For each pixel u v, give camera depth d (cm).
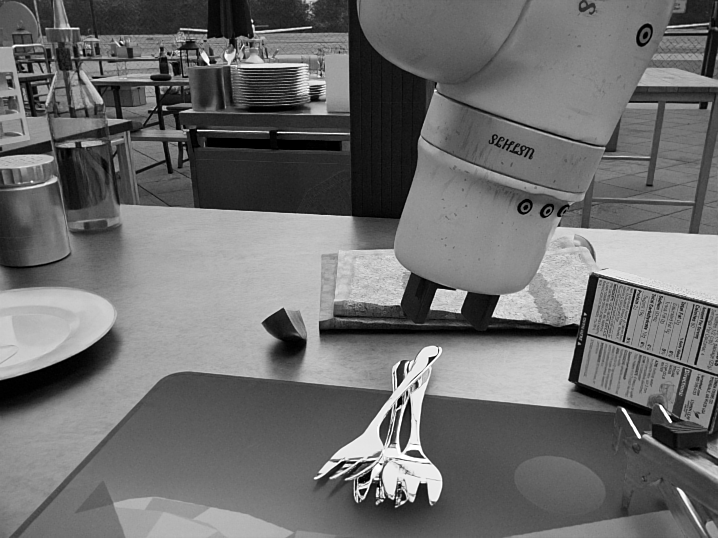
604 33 23.1
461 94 25.3
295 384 40.9
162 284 58.0
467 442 35.0
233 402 39.0
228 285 57.6
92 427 37.3
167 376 42.0
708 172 330.9
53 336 47.1
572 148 24.8
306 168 197.2
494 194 26.2
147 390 41.1
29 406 39.5
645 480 28.3
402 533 28.8
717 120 321.4
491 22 21.6
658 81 340.7
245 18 724.2
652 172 453.2
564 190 25.7
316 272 60.4
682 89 314.6
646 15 23.5
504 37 22.2
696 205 337.9
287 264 62.5
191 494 31.4
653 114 812.4
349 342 46.9
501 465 33.1
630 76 24.6
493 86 24.3
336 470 32.9
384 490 30.3
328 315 49.1
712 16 813.8
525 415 37.4
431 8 21.4
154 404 38.9
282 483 32.1
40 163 60.8
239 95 204.6
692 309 35.0
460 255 27.3
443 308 47.4
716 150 580.7
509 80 23.9
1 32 654.9
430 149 26.8
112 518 29.9
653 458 27.3
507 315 47.2
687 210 397.9
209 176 205.0
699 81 337.6
